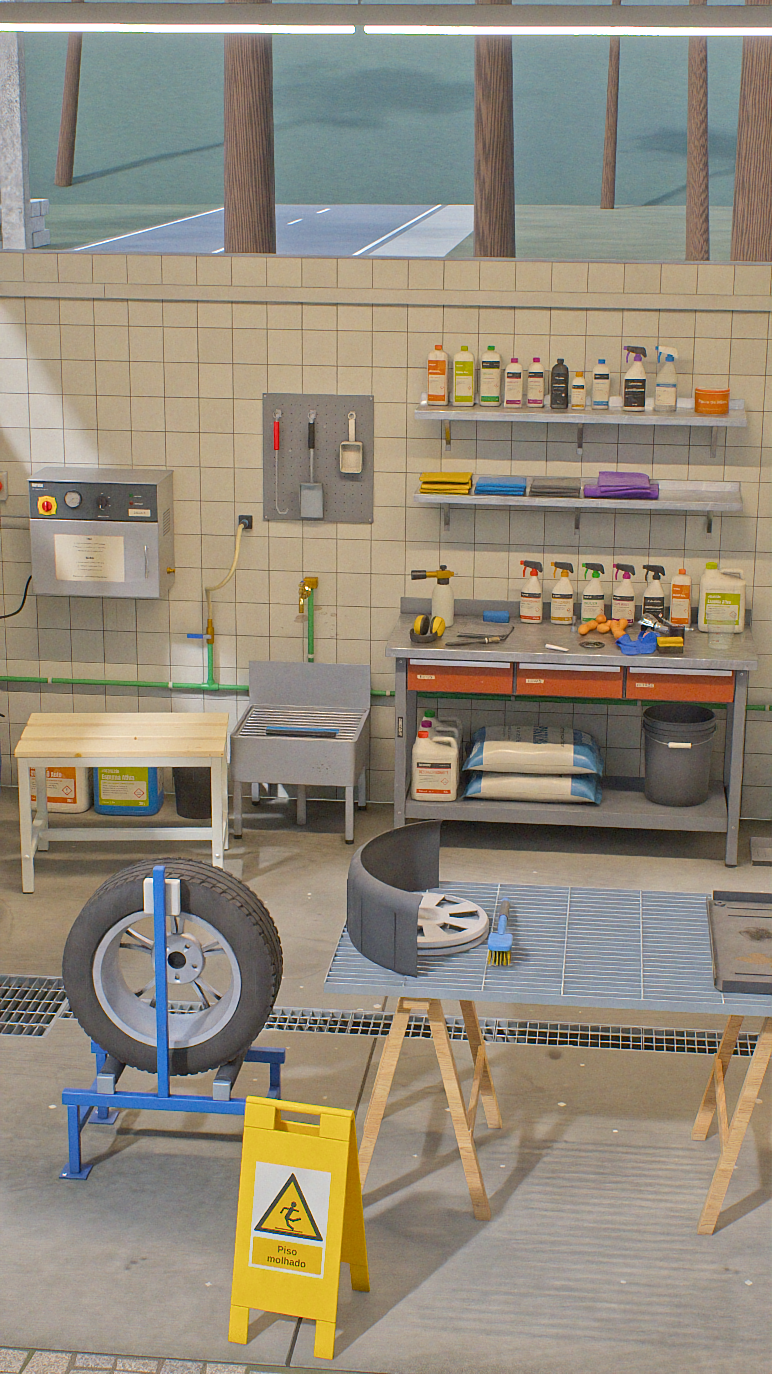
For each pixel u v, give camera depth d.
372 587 9.100
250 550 9.115
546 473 8.884
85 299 8.898
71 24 6.469
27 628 9.325
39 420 9.062
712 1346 5.316
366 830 9.000
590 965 5.765
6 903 8.160
